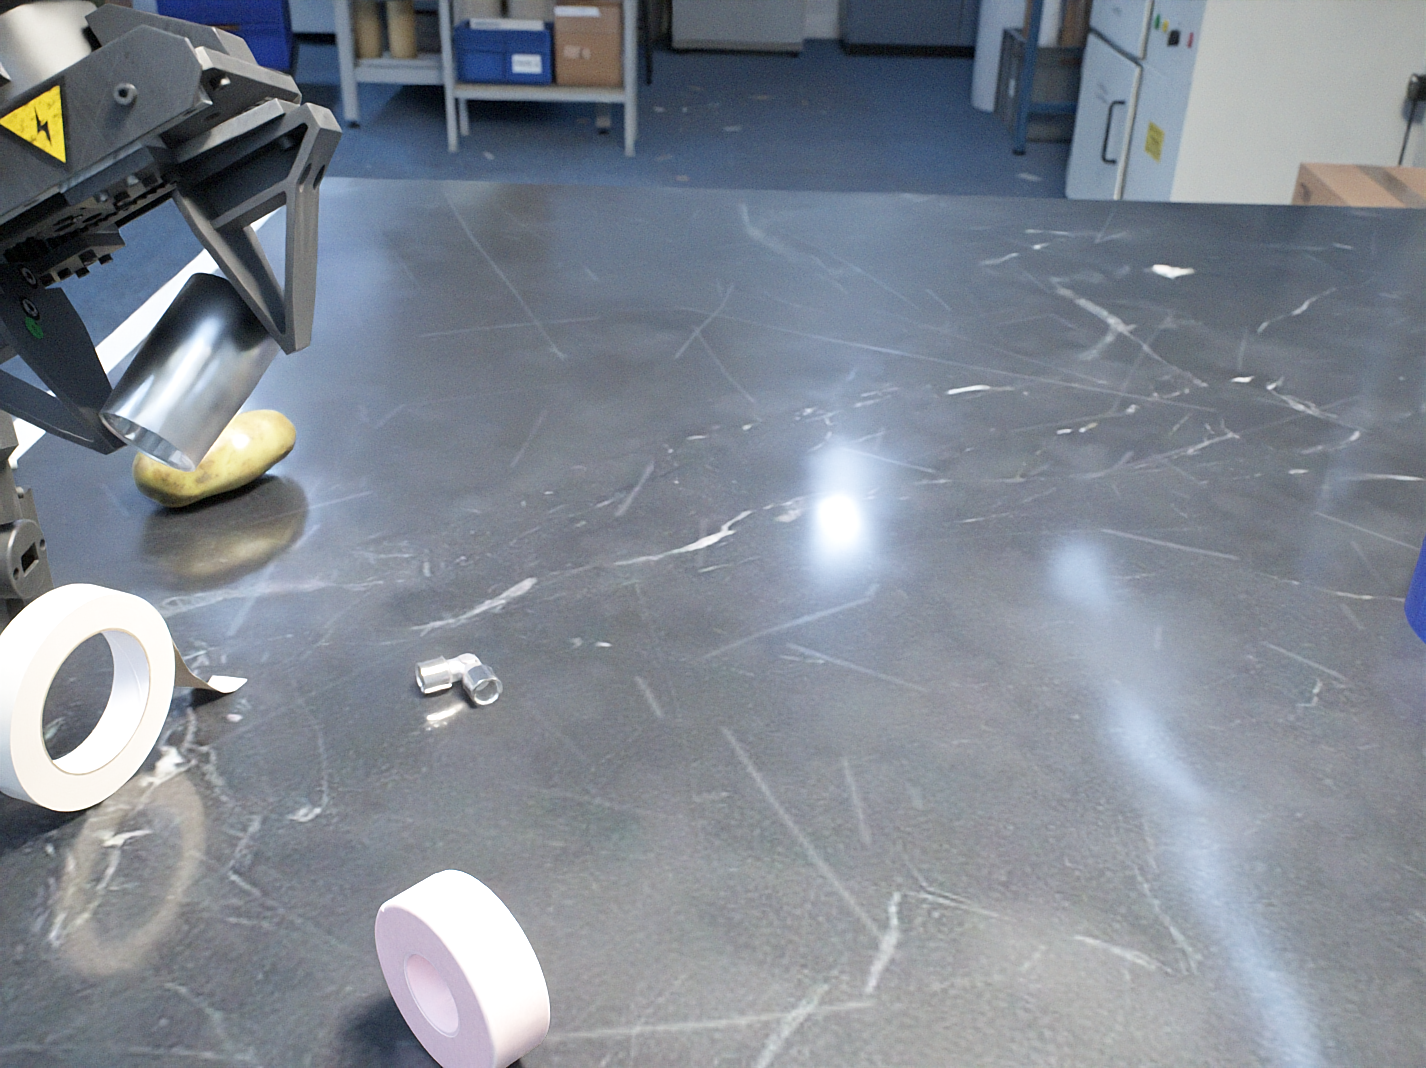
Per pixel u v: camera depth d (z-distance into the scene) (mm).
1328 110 2996
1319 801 645
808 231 1424
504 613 769
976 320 1204
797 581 807
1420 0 2892
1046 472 943
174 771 642
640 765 655
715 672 724
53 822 610
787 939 560
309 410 1001
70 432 378
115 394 371
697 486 911
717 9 6156
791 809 630
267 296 379
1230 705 710
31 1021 514
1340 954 561
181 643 734
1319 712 707
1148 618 782
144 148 333
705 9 6156
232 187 373
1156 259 1371
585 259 1324
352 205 1462
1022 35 5085
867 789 644
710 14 6166
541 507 879
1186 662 744
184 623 751
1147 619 781
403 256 1317
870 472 936
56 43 348
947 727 687
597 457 945
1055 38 4831
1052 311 1229
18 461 916
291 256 367
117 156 333
